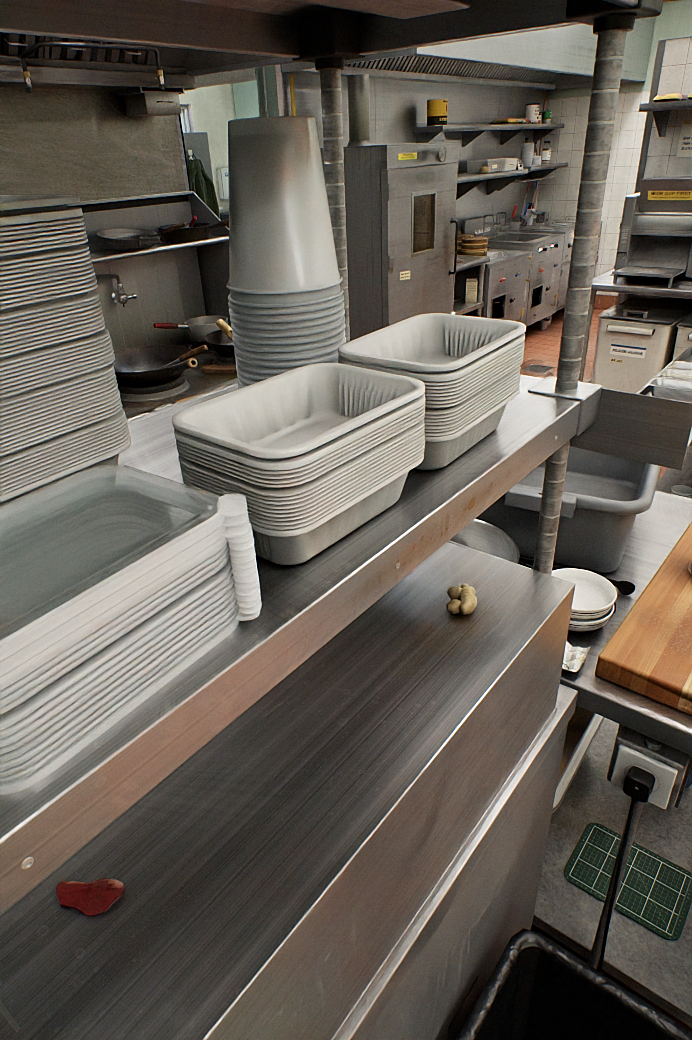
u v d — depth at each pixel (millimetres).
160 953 473
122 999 448
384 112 4862
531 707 837
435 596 832
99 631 320
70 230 456
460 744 660
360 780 595
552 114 6691
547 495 831
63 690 311
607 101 621
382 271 4200
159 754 352
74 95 2772
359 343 602
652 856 1473
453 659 729
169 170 3212
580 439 817
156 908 502
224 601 393
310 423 553
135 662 344
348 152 4001
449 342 680
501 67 5626
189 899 507
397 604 820
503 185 6383
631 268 3851
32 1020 440
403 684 698
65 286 464
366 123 4278
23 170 2698
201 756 626
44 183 2775
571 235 6258
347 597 459
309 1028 557
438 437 554
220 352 2978
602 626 1123
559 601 812
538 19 648
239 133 569
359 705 675
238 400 502
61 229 453
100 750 329
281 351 634
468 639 757
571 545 1244
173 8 638
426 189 4249
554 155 6835
